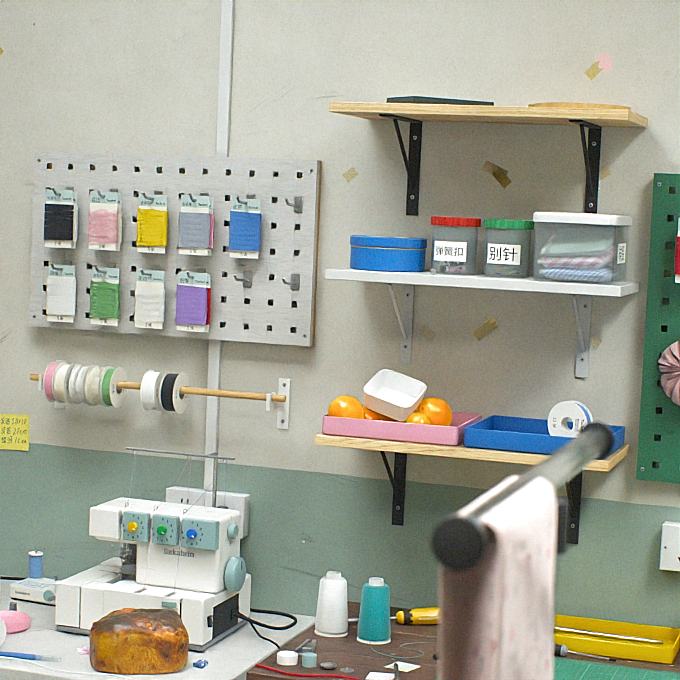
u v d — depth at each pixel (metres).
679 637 2.957
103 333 3.379
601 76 3.016
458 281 2.904
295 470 3.264
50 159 3.355
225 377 3.299
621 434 2.983
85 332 3.392
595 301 3.049
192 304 3.221
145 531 3.039
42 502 3.453
